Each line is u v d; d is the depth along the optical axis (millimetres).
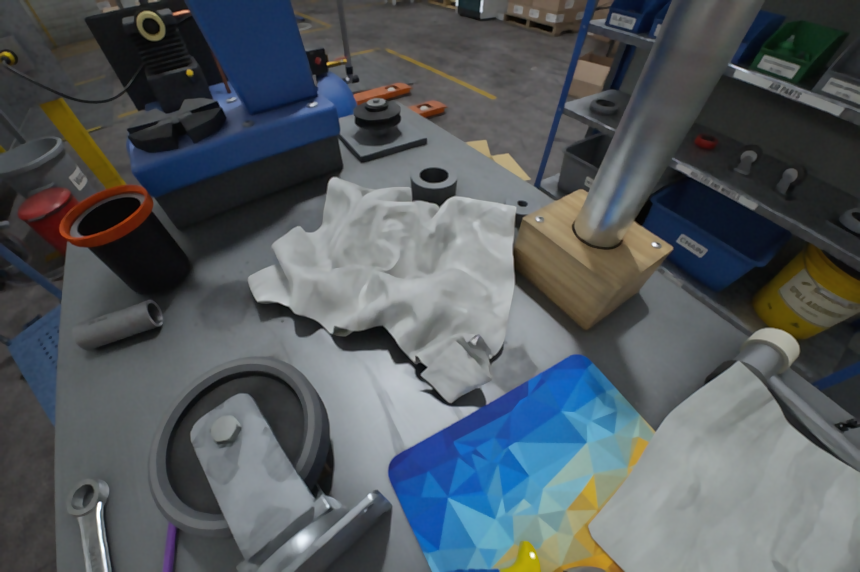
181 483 205
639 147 231
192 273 394
